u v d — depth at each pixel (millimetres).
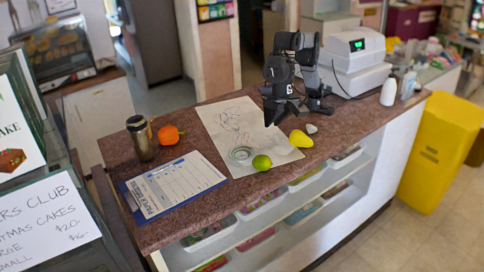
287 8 3505
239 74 3507
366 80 1424
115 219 1008
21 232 501
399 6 4448
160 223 819
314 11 3407
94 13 2272
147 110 3486
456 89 3184
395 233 1812
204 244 1050
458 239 1686
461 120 1469
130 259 864
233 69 3423
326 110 1305
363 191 1602
